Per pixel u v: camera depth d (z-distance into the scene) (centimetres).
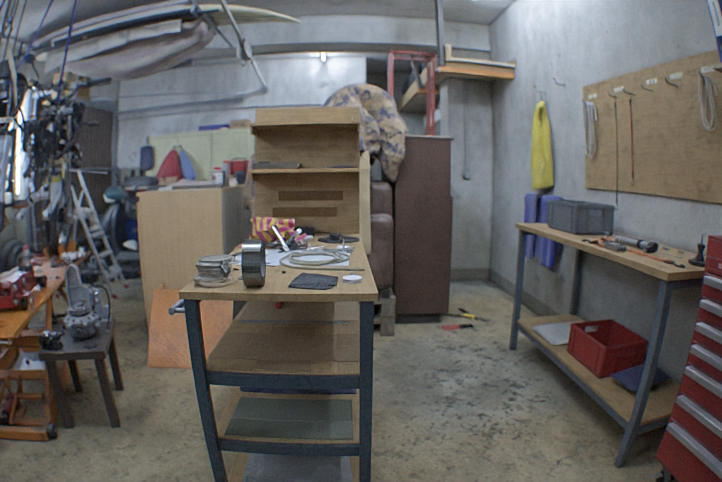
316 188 211.3
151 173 563.4
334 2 376.2
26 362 208.3
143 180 508.5
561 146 291.6
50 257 283.9
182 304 113.8
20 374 164.5
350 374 115.2
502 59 394.5
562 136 288.5
